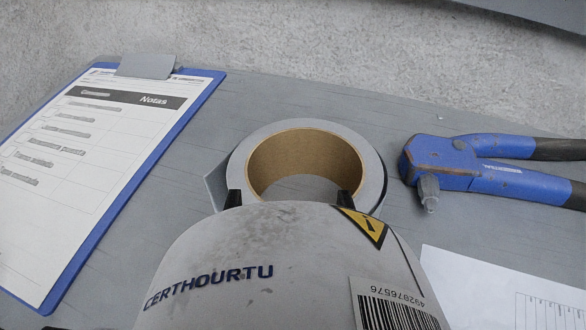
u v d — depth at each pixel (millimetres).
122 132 304
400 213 236
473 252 210
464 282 194
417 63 316
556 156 262
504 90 300
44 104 353
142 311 60
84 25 424
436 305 61
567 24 215
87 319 179
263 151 227
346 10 302
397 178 261
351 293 53
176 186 259
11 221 226
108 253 214
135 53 393
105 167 269
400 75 333
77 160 277
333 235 66
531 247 209
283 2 317
